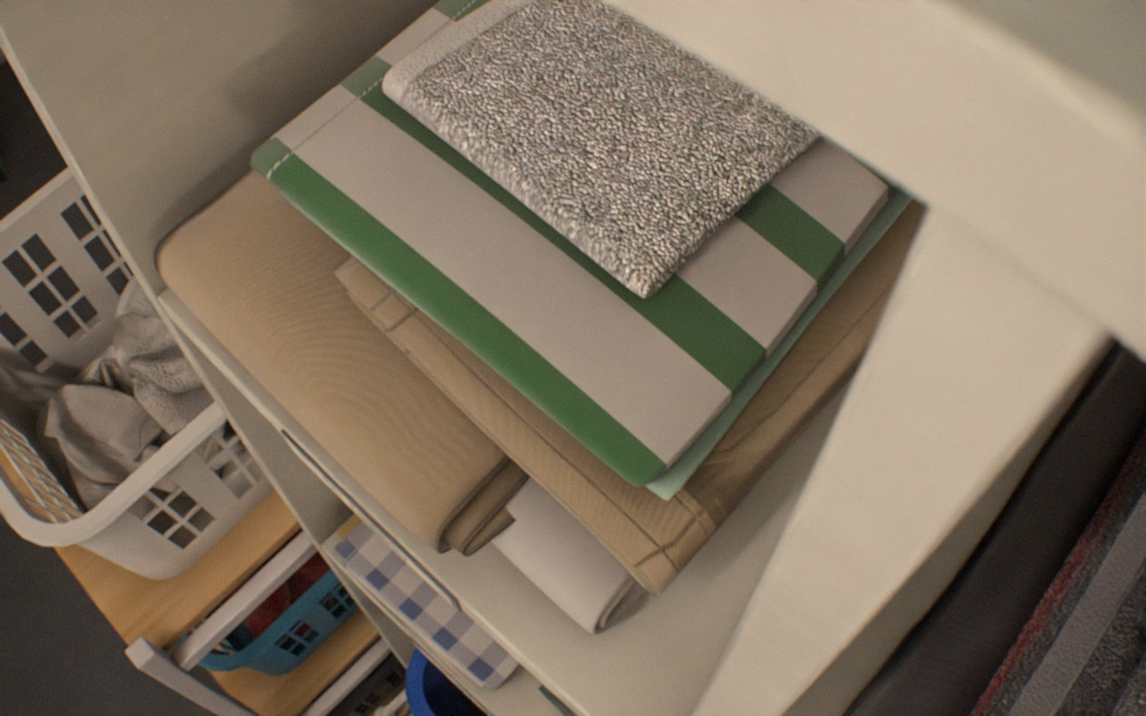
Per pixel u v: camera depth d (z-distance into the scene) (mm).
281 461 713
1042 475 437
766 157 403
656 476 364
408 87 410
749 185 397
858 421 112
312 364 423
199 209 473
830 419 470
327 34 495
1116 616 298
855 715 389
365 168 408
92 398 915
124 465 893
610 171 394
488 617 426
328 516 821
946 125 70
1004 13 64
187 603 888
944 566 432
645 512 391
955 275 85
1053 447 446
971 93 67
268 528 926
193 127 463
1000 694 321
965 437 99
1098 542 347
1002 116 66
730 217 405
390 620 1083
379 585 775
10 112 2465
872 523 126
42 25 362
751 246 400
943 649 398
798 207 410
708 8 80
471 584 433
